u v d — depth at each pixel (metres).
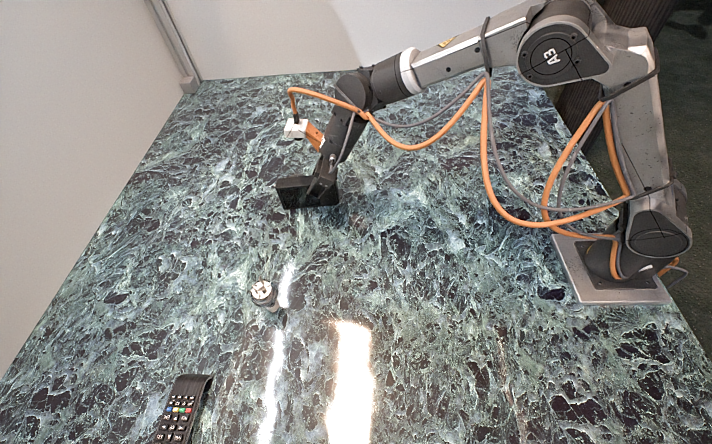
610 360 0.456
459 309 0.519
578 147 0.353
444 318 0.512
